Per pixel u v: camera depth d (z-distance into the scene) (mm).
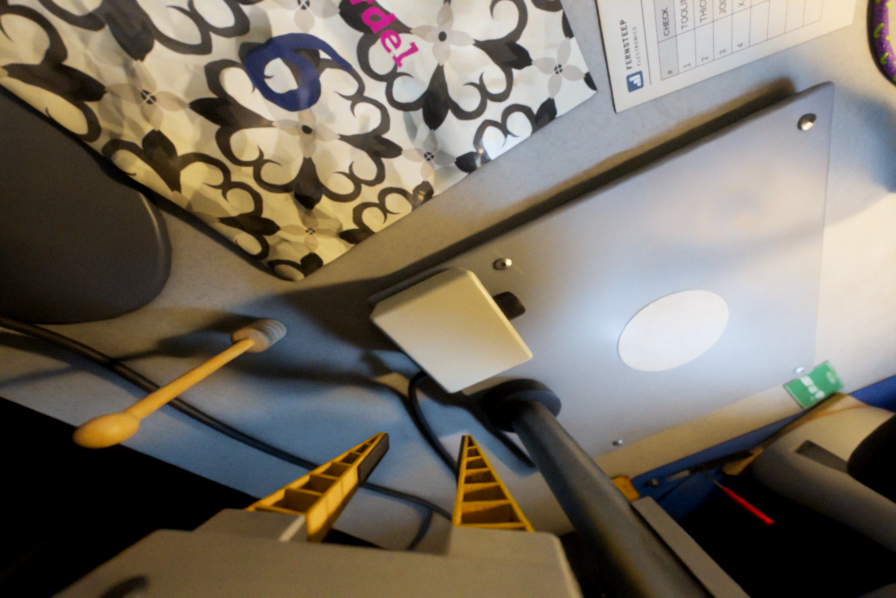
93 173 119
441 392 222
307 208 136
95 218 126
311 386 200
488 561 50
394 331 129
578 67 131
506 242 154
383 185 140
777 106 142
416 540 332
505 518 80
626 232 163
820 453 310
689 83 143
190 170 122
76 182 119
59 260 130
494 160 147
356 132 128
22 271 130
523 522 72
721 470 361
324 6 109
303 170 129
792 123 147
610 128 148
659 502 379
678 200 158
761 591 758
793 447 313
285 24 110
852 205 195
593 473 133
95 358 158
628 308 190
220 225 138
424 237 161
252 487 243
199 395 190
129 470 1131
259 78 112
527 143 145
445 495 295
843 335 265
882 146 177
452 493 295
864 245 214
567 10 123
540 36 123
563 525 373
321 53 113
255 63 110
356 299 173
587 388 224
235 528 70
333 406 212
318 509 81
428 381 214
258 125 119
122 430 77
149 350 169
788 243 184
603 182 161
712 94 147
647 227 163
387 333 129
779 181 161
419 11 114
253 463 229
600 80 137
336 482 93
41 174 114
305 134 124
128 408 84
